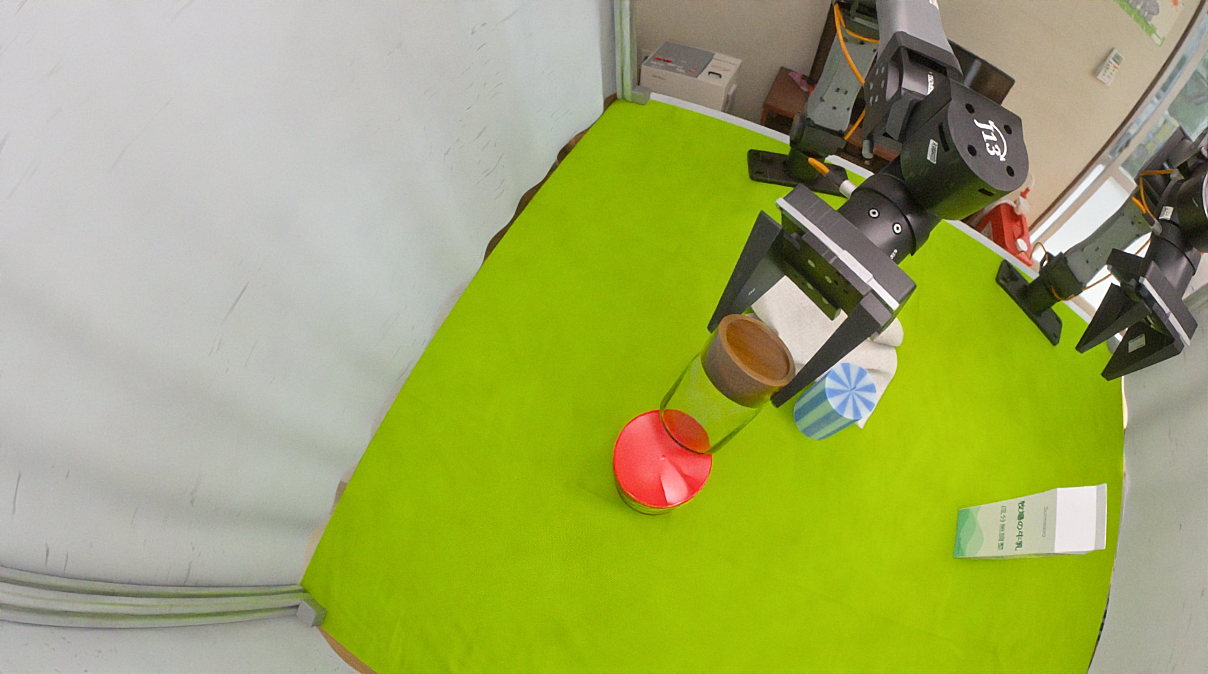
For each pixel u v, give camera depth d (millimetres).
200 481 281
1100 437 468
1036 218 1368
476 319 585
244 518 354
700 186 659
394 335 501
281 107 237
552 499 497
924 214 222
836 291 252
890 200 225
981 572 424
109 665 126
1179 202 115
